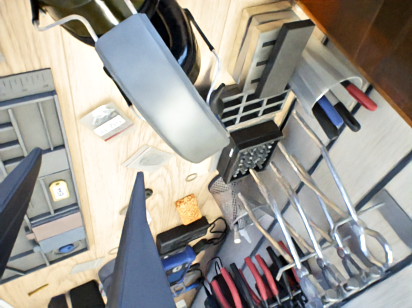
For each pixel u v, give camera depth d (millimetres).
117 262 169
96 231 749
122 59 221
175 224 910
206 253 1226
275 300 747
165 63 221
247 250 1054
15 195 155
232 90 567
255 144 668
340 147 625
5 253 166
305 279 601
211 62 514
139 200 169
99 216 707
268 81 504
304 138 698
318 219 733
